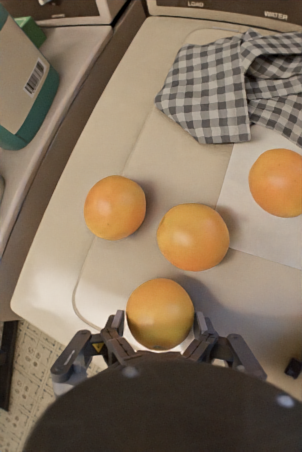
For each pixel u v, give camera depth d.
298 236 0.263
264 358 0.246
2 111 0.337
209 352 0.185
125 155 0.360
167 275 0.292
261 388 0.054
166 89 0.322
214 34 0.346
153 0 0.387
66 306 0.336
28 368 1.307
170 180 0.314
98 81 0.473
